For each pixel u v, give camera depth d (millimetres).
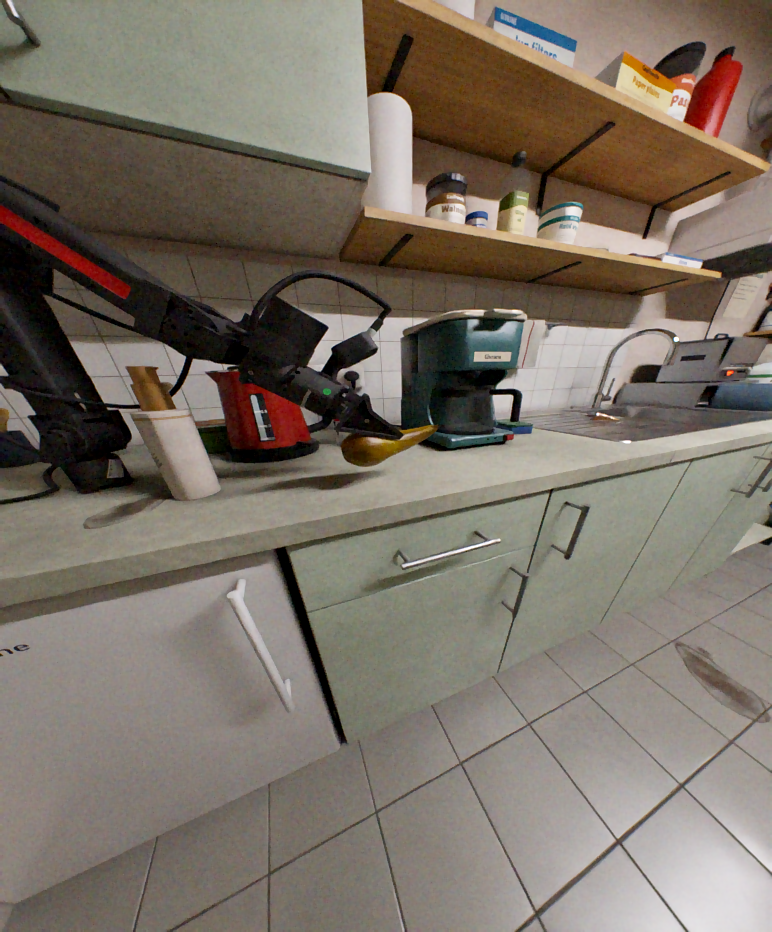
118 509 326
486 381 611
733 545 999
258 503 331
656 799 554
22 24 251
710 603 1017
